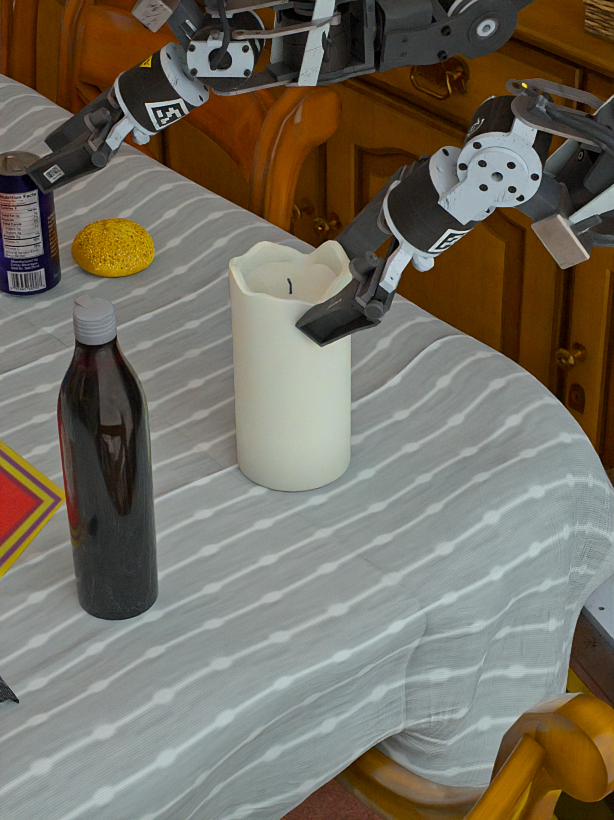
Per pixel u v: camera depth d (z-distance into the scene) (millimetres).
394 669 1429
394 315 1691
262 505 1499
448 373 1620
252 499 1505
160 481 1525
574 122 1290
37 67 3051
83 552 1362
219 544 1461
